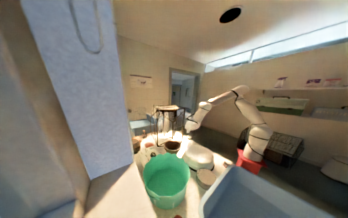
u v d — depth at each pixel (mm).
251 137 605
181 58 1968
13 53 63
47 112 85
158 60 1696
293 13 912
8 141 69
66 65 106
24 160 77
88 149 144
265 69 1532
